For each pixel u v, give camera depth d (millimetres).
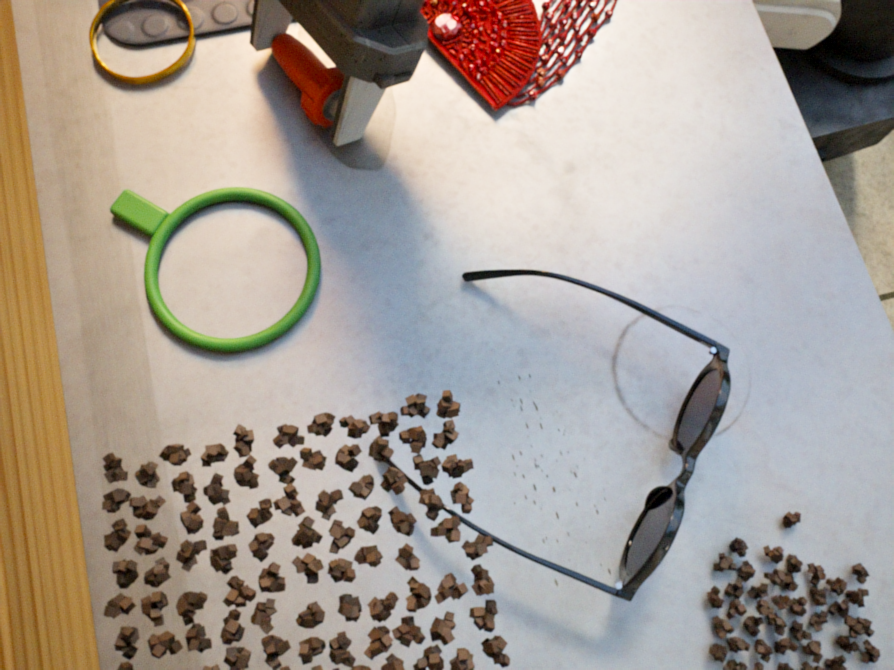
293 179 497
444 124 512
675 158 511
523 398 464
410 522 286
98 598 425
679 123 518
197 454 448
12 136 472
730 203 504
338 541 284
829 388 472
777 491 454
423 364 467
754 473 456
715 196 505
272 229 488
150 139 501
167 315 462
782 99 526
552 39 528
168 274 477
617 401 465
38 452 405
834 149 1341
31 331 432
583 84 524
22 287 434
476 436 457
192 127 505
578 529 444
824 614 429
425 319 475
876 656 423
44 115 504
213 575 431
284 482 293
